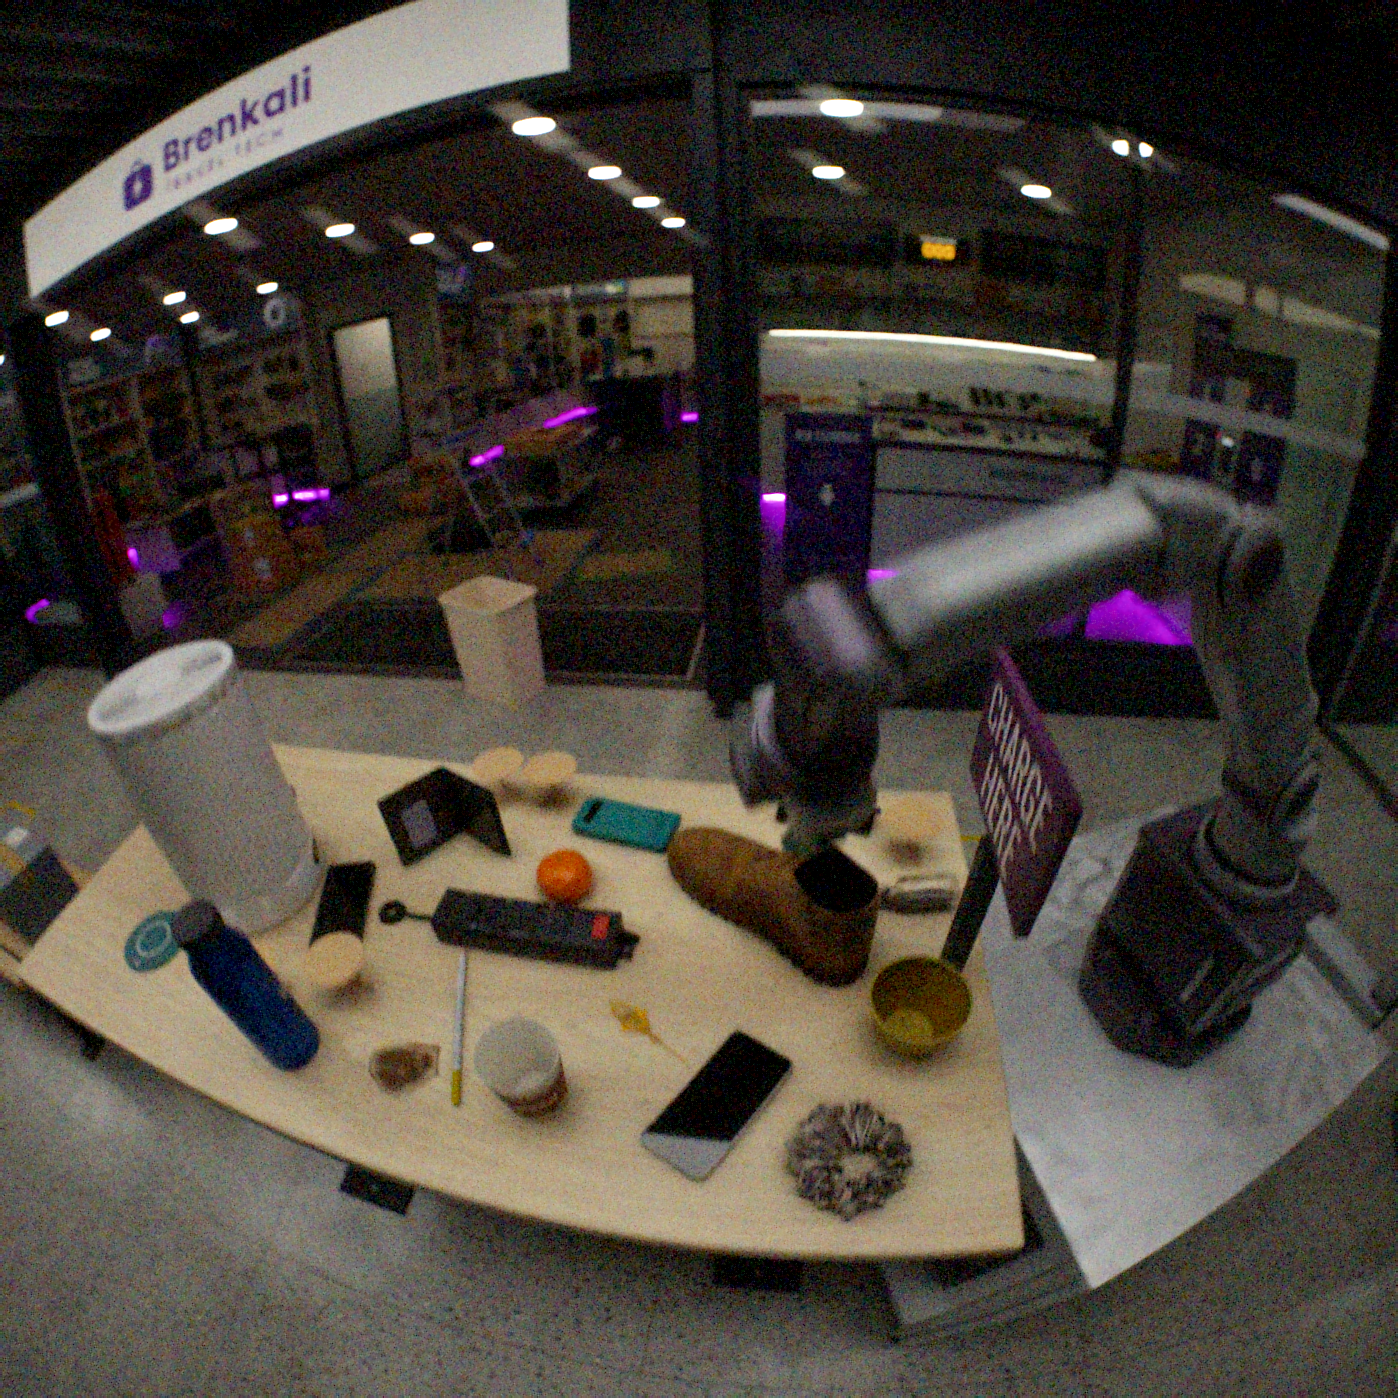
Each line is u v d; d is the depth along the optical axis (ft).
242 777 2.087
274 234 11.045
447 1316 2.903
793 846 1.478
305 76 4.871
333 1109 1.656
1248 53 3.517
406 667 10.716
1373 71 2.804
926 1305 2.653
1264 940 1.419
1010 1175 1.439
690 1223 1.423
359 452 25.304
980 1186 1.428
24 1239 2.242
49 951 1.975
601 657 10.712
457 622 9.068
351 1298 2.884
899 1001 1.979
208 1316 2.422
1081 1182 1.477
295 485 23.986
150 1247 2.734
